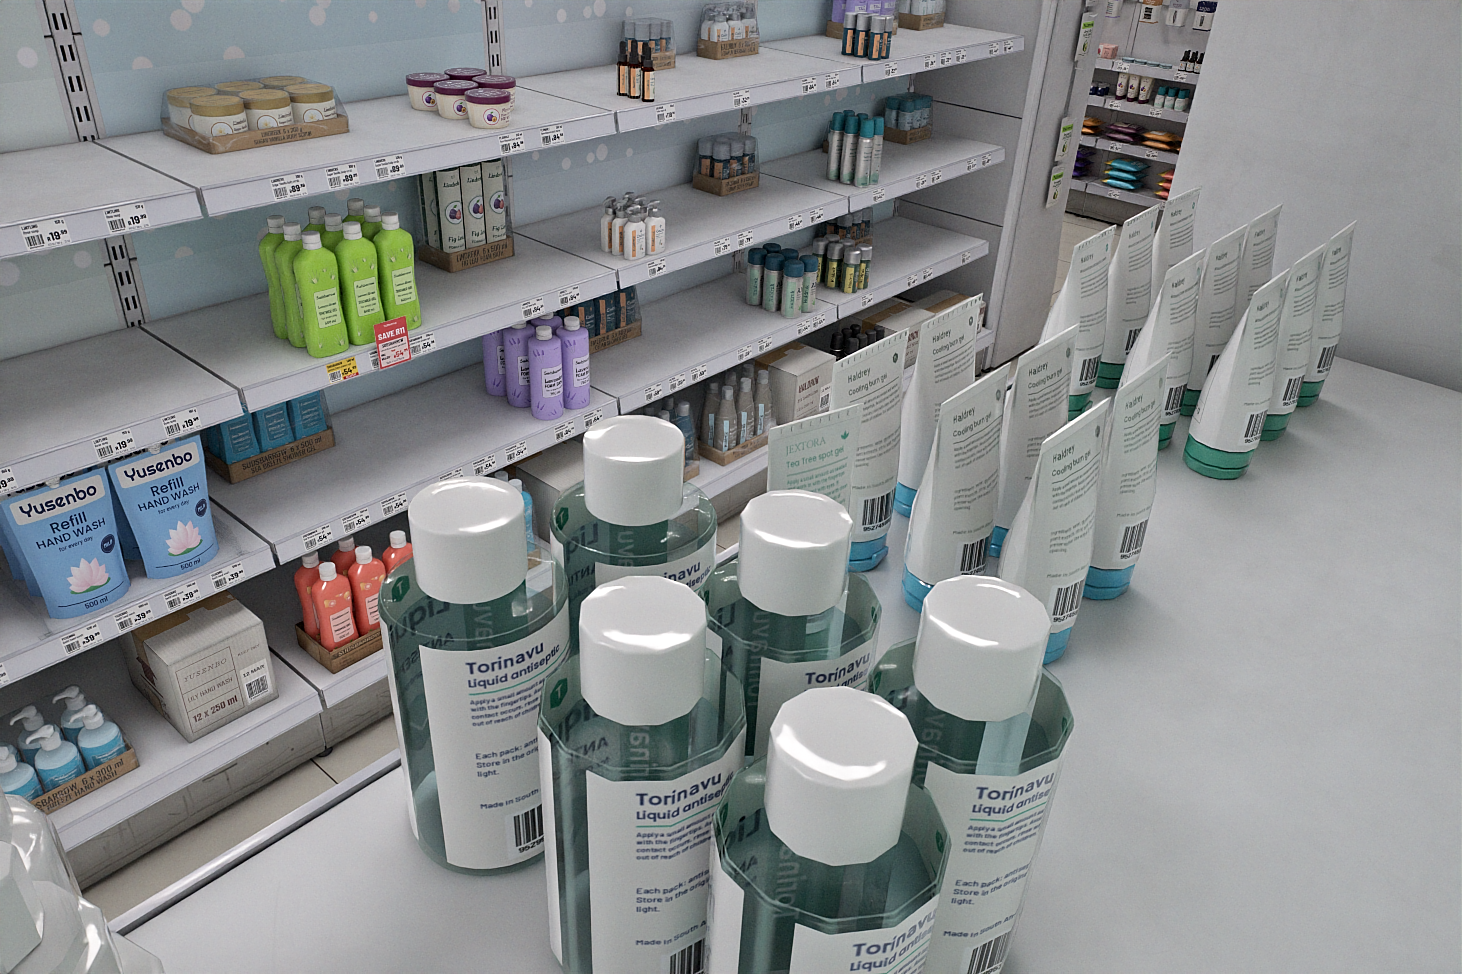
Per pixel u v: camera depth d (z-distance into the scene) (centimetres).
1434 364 68.3
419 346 214.6
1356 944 32.0
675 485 32.2
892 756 21.5
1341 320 60.9
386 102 228.5
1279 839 35.3
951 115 386.0
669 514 32.5
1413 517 53.1
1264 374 52.6
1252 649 43.7
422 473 231.5
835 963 21.8
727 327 306.9
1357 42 64.8
